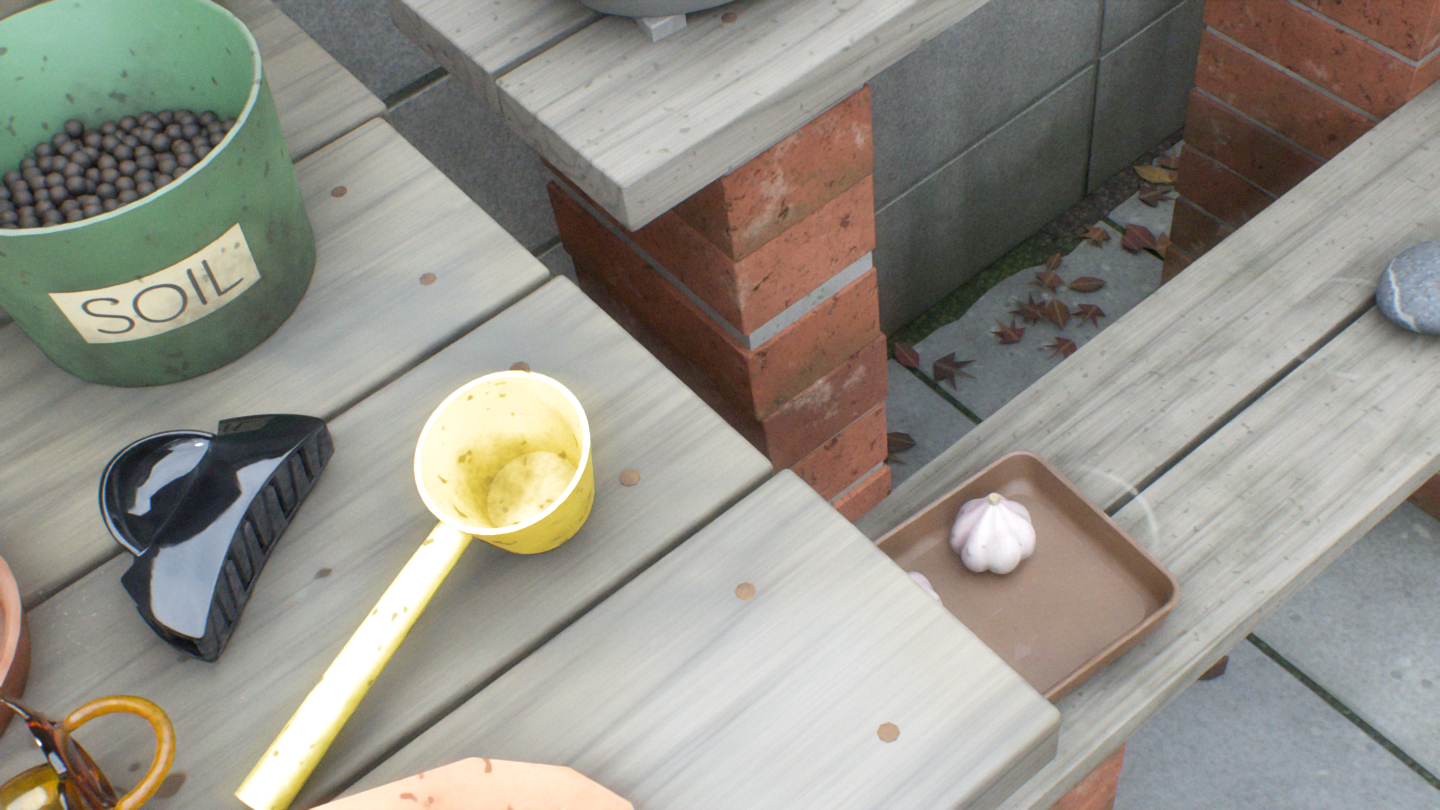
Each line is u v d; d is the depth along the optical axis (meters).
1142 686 0.972
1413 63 1.233
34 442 0.610
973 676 0.507
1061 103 1.660
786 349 0.897
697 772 0.497
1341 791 1.359
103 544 0.577
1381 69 1.256
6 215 0.617
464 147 1.170
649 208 0.738
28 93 0.636
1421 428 1.065
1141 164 1.834
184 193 0.555
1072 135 1.711
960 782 0.486
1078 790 1.002
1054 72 1.617
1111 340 1.139
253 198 0.587
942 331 1.717
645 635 0.529
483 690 0.523
